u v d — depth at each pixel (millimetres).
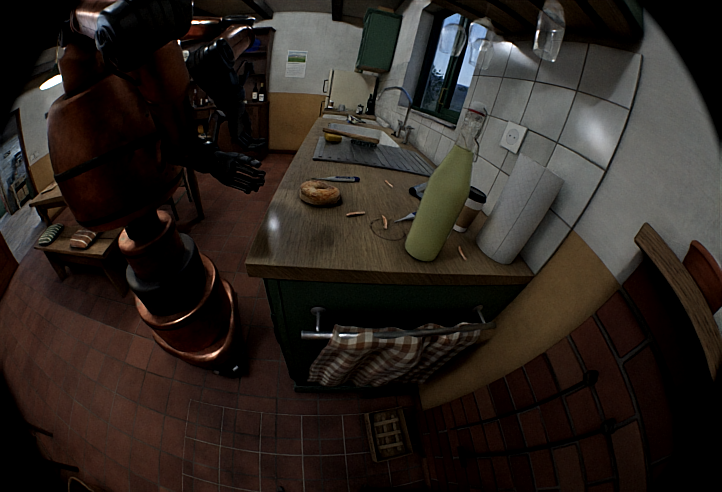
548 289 380
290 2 1384
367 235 406
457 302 442
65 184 149
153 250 450
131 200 296
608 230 233
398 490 581
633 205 172
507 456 324
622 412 111
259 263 306
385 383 586
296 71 2380
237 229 1678
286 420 773
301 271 324
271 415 773
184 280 561
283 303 379
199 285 646
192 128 262
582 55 167
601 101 179
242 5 1249
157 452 426
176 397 676
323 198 432
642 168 138
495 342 528
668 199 93
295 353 553
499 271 402
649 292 128
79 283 793
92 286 847
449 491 450
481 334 593
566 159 313
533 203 323
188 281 581
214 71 225
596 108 198
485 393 484
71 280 759
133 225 405
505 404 401
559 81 265
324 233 387
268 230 366
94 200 220
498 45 414
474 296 435
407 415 879
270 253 325
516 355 441
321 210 443
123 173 250
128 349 721
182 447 509
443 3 325
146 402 580
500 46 408
